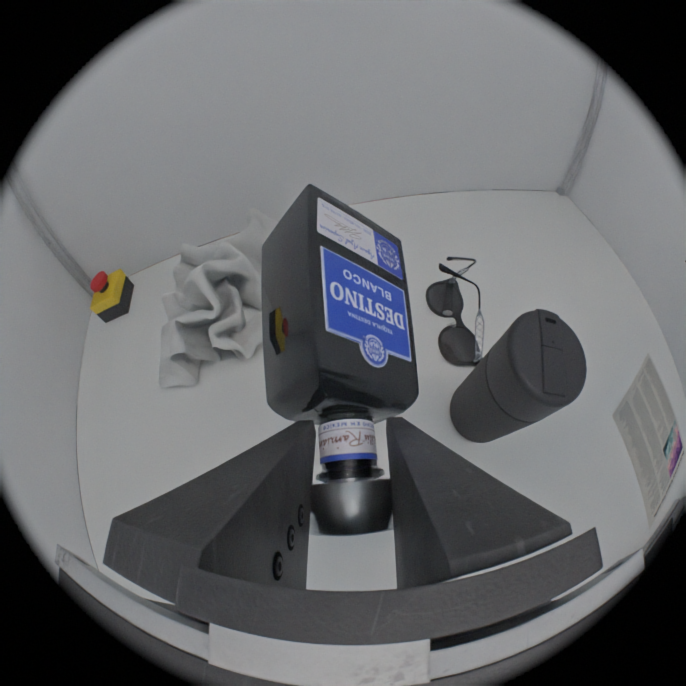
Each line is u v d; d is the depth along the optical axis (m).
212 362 0.361
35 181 0.177
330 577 0.234
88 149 0.214
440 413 0.318
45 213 0.240
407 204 0.496
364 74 0.280
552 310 0.377
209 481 0.051
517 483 0.268
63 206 0.259
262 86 0.265
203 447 0.308
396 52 0.249
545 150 0.431
